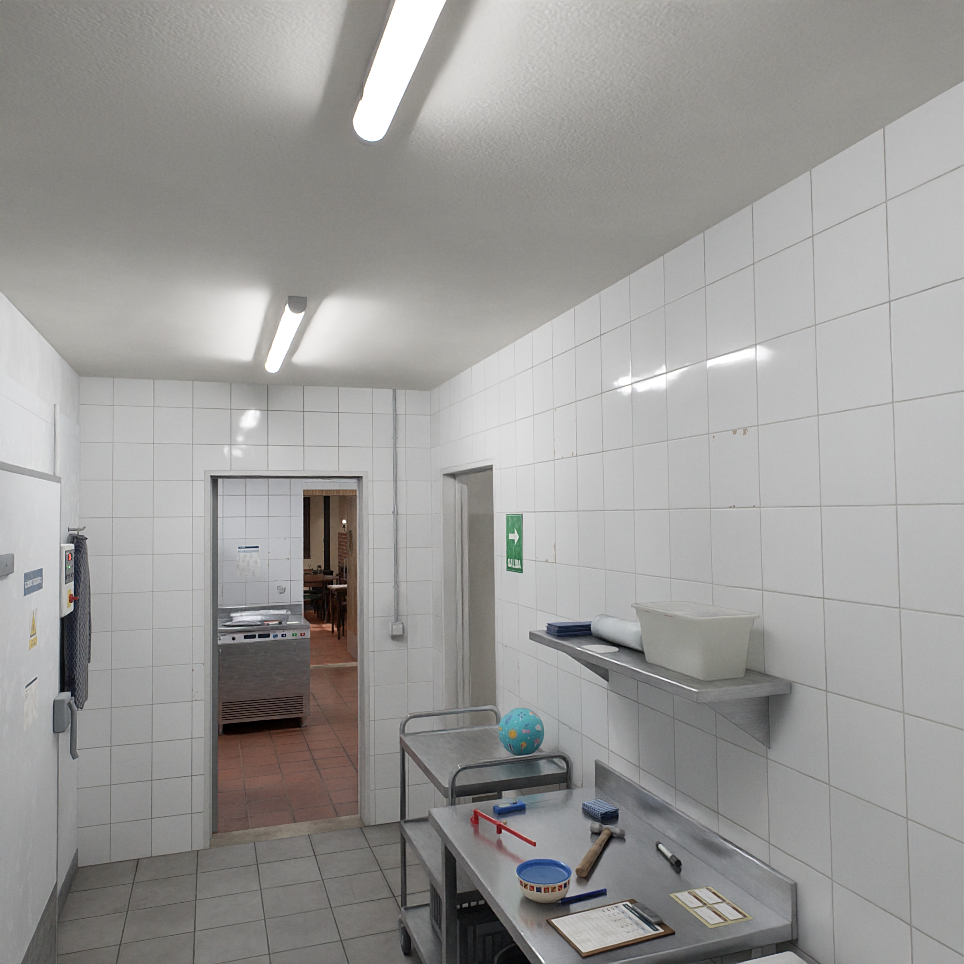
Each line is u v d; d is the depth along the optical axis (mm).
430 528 4827
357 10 1198
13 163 1697
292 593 7475
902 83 1422
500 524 3676
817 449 1756
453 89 1423
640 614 2069
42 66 1335
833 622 1710
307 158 1690
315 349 3619
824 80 1409
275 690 6695
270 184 1820
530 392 3333
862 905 1633
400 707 4718
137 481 4296
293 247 2247
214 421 4440
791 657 1833
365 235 2158
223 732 6631
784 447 1857
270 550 7426
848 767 1669
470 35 1264
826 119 1549
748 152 1688
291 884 3899
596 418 2762
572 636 2535
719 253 2096
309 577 13257
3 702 2278
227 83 1395
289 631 6760
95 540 4216
